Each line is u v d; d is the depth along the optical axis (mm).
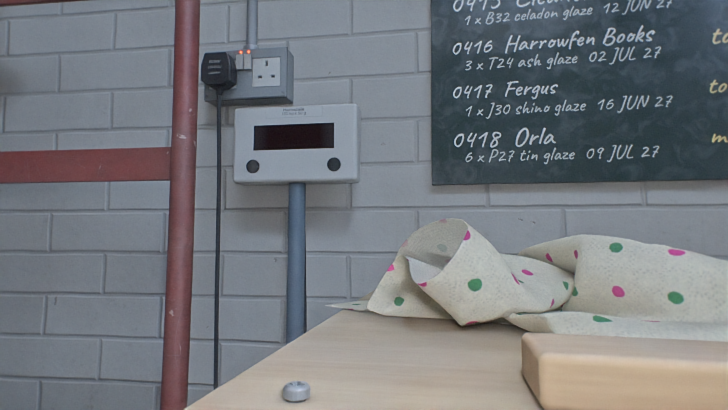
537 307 283
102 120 901
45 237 902
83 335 872
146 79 892
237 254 834
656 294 279
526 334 185
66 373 872
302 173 738
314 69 836
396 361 214
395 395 166
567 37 750
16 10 953
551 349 157
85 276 881
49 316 887
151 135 881
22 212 915
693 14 721
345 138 730
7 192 924
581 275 307
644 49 729
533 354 162
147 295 857
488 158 756
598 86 736
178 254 471
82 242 888
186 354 470
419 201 785
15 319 898
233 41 867
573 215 742
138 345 852
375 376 189
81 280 882
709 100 708
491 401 161
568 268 353
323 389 172
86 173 512
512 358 221
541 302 288
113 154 509
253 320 819
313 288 805
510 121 755
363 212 800
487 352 233
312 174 735
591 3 748
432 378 187
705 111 708
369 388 174
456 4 785
